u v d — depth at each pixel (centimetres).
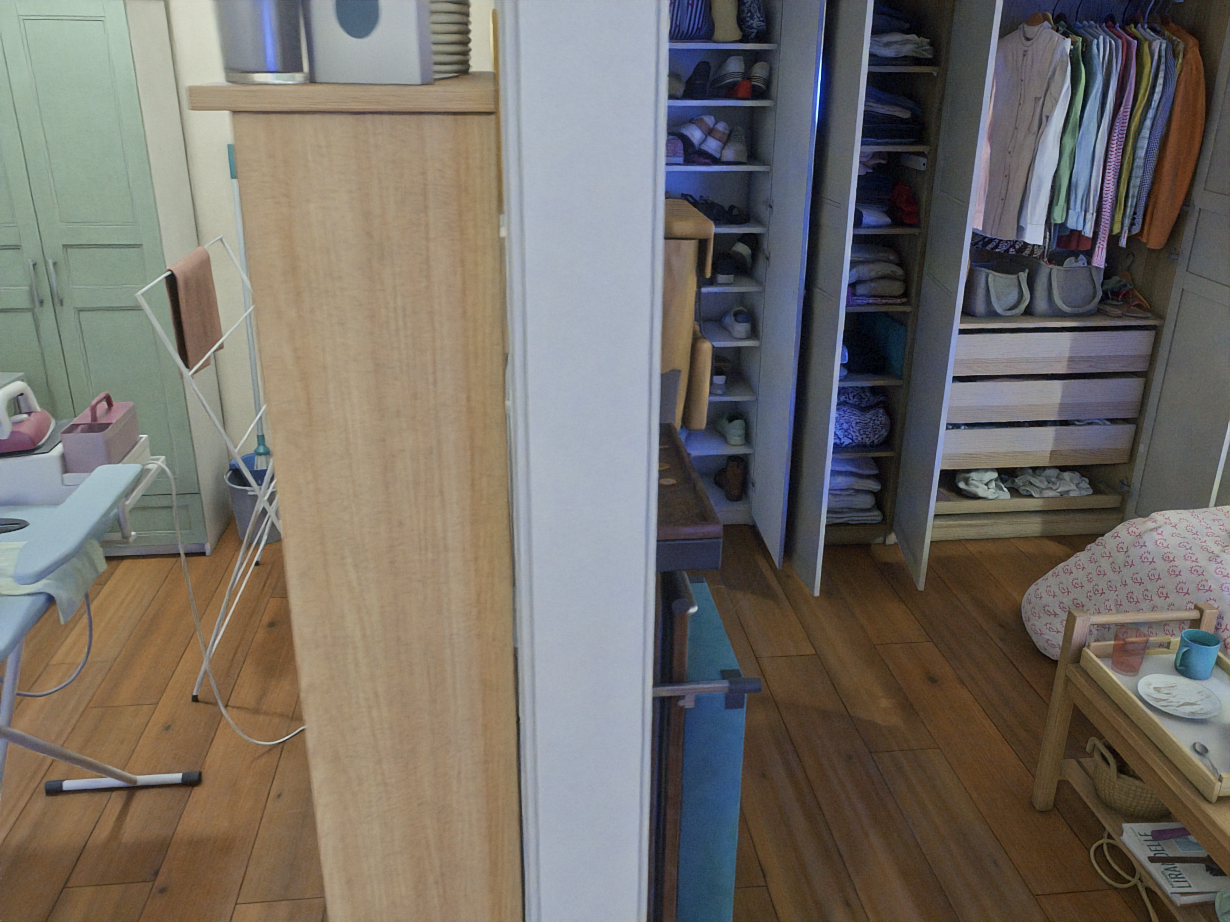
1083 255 405.0
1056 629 329.6
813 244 342.6
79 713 304.4
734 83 373.8
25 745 213.3
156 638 343.1
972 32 320.2
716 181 409.8
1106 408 404.4
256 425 427.0
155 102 351.7
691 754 196.8
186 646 338.7
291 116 96.4
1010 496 426.9
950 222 338.1
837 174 319.4
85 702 309.5
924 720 304.8
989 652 339.7
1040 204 370.3
